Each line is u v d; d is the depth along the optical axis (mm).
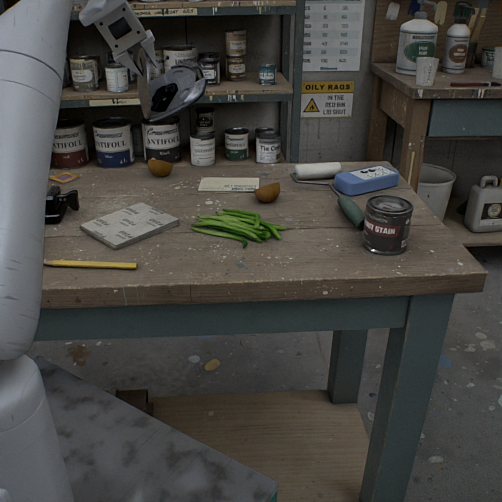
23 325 442
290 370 1956
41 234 481
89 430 703
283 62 2470
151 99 1053
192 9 2010
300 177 1142
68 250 896
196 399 1528
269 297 817
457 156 2779
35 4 493
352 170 1210
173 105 1096
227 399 1526
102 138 2351
